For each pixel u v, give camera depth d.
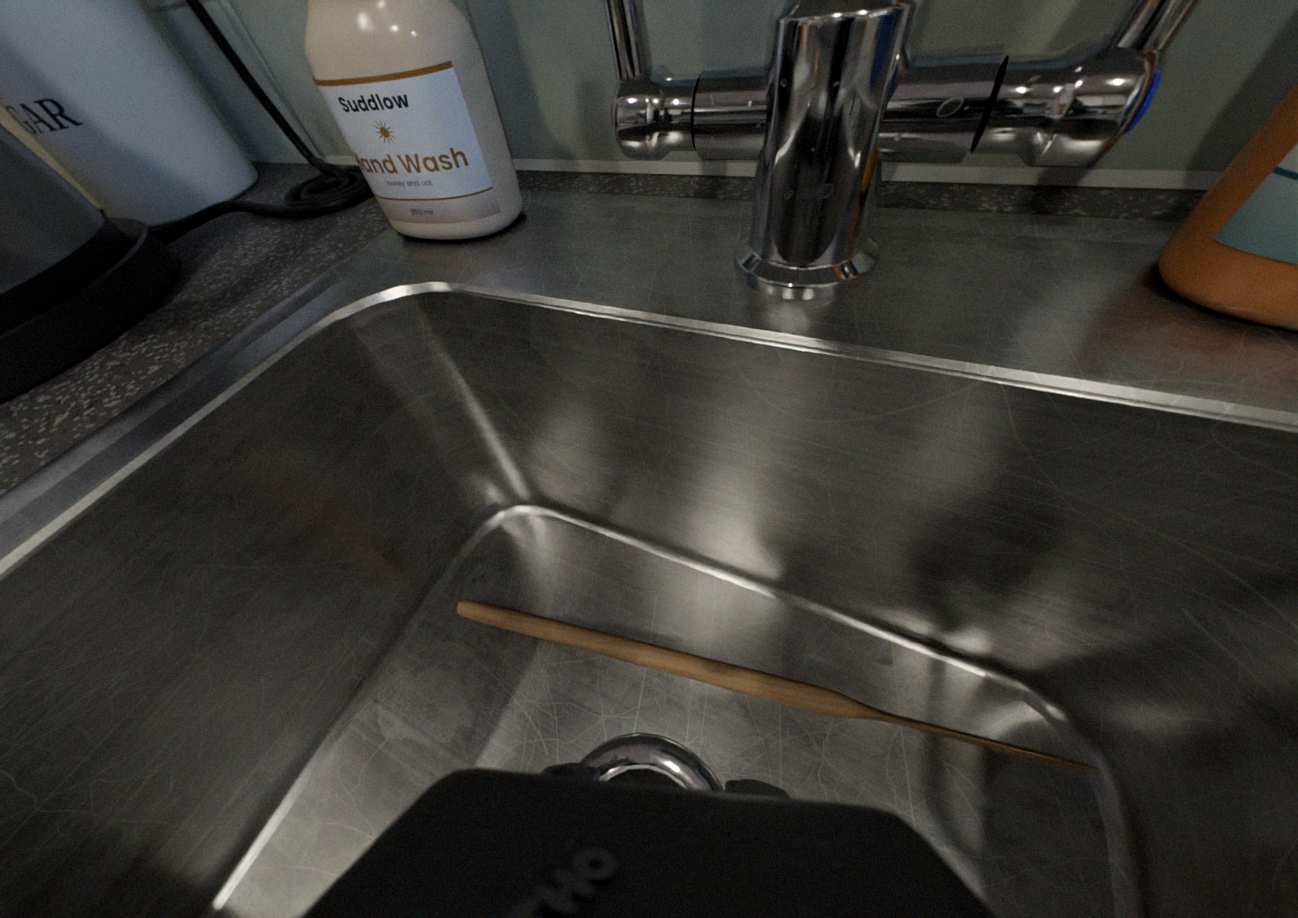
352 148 0.214
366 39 0.174
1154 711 0.177
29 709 0.149
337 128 0.342
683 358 0.177
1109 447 0.130
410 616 0.287
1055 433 0.134
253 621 0.205
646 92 0.150
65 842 0.164
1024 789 0.199
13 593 0.141
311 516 0.218
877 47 0.114
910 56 0.118
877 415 0.156
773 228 0.156
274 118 0.335
